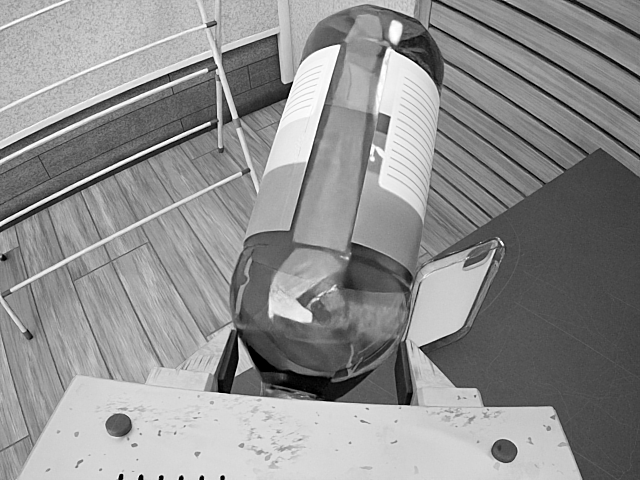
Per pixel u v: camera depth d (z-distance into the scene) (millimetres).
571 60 939
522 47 1045
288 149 171
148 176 1849
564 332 486
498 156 1286
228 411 109
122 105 1287
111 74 1555
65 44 1383
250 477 93
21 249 1628
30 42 1305
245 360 1346
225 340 156
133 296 1490
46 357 1349
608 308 502
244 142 1540
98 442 96
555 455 99
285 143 174
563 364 462
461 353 478
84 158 1731
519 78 1098
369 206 156
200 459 96
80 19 1360
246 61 1893
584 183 631
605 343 474
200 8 1291
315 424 107
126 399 109
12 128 1445
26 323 1426
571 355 468
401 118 171
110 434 98
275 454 99
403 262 160
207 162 1888
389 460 99
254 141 1961
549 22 937
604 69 878
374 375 466
